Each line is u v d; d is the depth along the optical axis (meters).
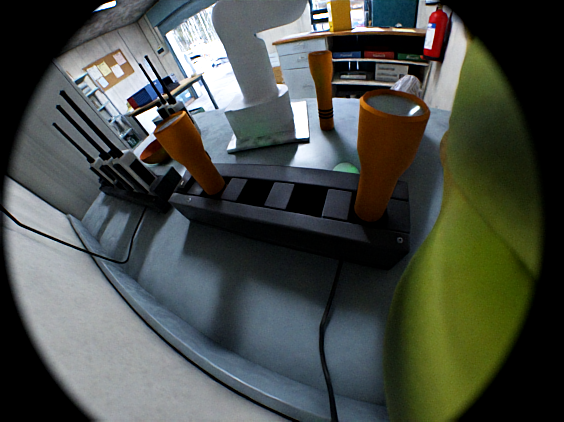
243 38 0.221
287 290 0.207
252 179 0.231
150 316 0.165
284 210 0.193
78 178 0.506
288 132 0.361
